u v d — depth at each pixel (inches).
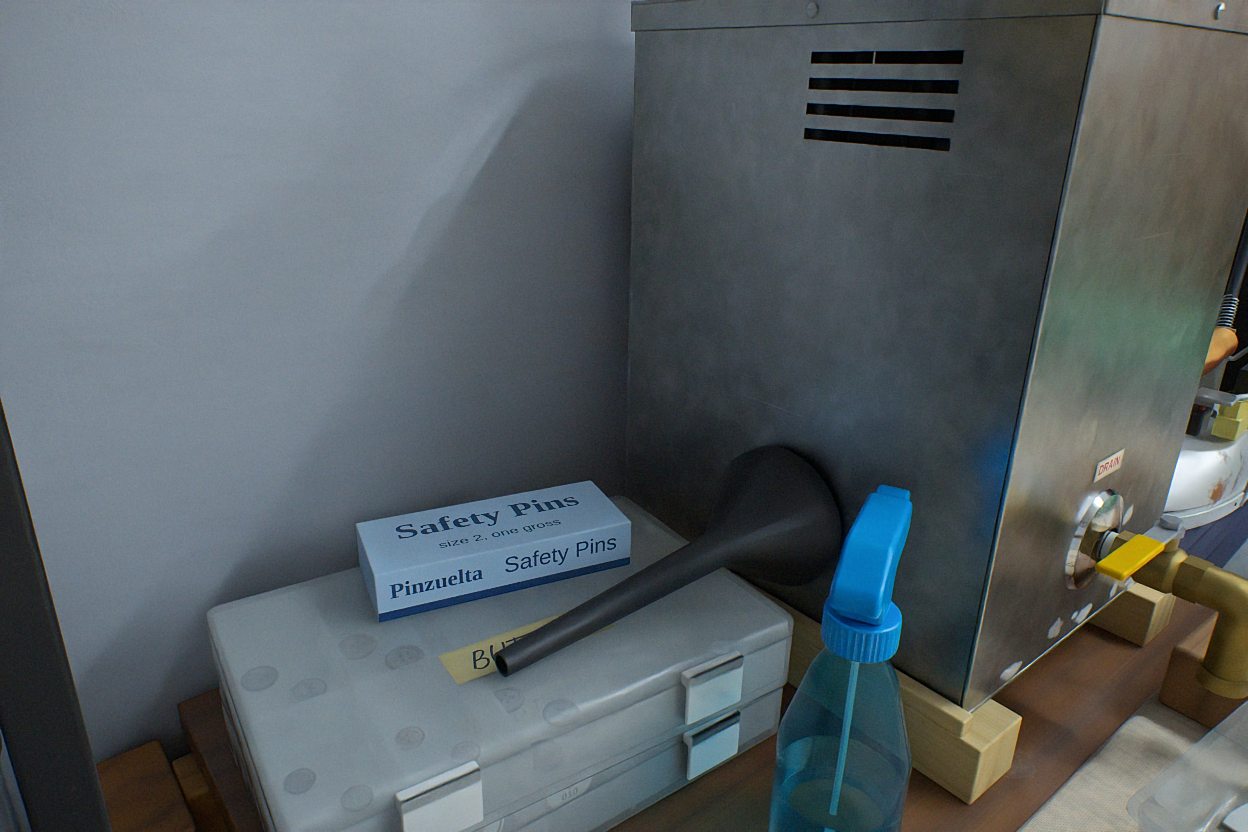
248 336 20.40
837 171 18.33
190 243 19.01
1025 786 19.17
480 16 21.73
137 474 19.72
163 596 20.92
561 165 24.55
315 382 21.78
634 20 22.02
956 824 18.14
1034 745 20.37
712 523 20.32
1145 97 15.62
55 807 8.46
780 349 20.67
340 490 23.11
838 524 20.22
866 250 18.19
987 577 17.62
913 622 19.33
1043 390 16.52
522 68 22.89
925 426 17.99
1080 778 19.02
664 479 25.28
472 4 21.50
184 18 17.71
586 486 21.84
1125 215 16.57
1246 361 43.78
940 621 18.75
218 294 19.69
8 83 16.22
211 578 21.55
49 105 16.71
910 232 17.29
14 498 7.46
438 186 22.35
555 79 23.62
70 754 8.40
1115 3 13.75
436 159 22.10
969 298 16.61
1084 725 21.05
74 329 18.08
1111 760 19.56
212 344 19.93
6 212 16.77
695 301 22.62
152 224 18.43
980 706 19.35
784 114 19.09
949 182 16.42
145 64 17.51
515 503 20.89
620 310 27.57
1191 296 20.29
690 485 24.41
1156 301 18.94
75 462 18.83
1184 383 21.86
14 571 7.62
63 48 16.59
